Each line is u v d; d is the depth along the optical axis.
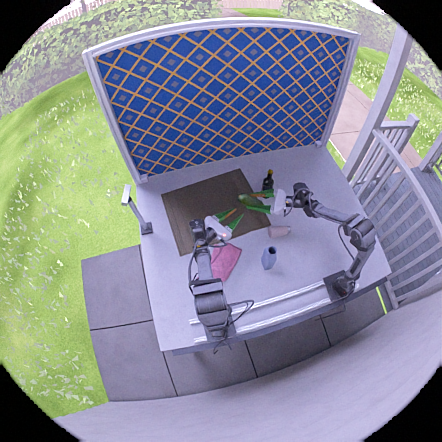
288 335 1.576
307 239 1.169
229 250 1.144
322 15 3.886
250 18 0.671
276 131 1.322
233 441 0.467
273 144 1.415
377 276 1.048
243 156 1.439
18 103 3.668
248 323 0.985
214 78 0.936
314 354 1.484
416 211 2.039
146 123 1.055
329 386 0.699
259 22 0.688
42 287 1.696
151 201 1.299
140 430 0.641
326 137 1.394
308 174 1.367
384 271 1.058
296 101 1.145
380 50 5.046
